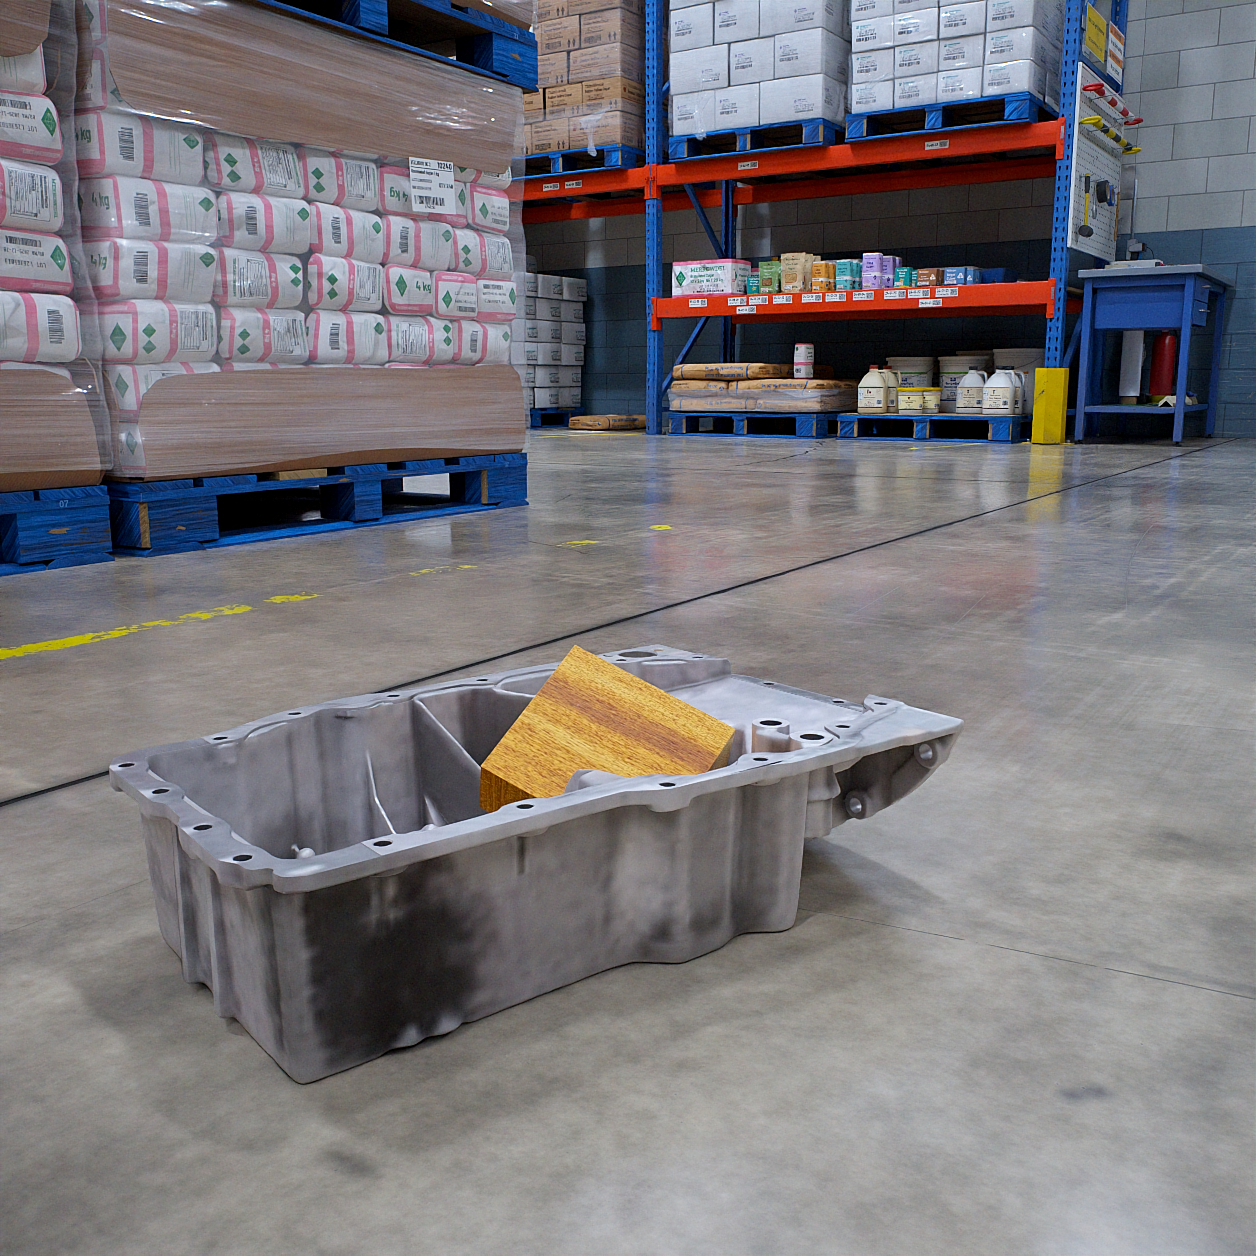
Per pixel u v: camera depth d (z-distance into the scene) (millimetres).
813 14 6801
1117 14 7000
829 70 6927
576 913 673
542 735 804
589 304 9476
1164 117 7119
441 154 2965
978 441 6701
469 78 3031
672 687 963
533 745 798
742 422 7463
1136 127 7208
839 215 8276
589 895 677
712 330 8938
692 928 704
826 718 863
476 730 889
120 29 2223
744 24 7039
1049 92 6558
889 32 6598
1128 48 7161
